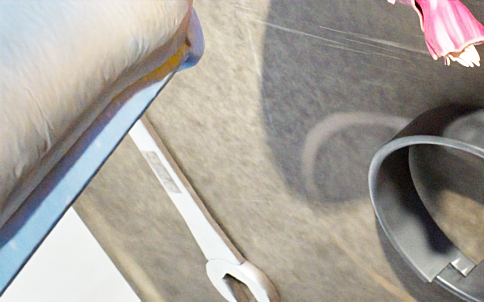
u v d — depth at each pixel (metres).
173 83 0.386
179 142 0.407
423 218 0.335
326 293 0.407
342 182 0.360
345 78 0.329
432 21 0.194
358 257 0.380
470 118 0.296
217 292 0.460
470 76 0.297
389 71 0.315
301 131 0.357
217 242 0.424
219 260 0.430
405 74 0.312
